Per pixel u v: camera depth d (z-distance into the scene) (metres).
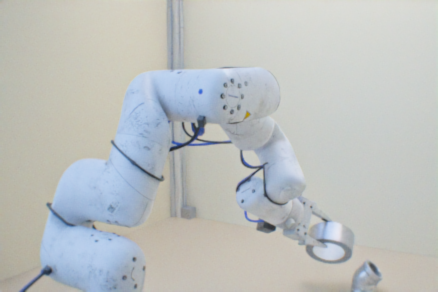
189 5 2.004
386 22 1.654
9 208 1.542
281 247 1.803
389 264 1.637
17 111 1.539
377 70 1.691
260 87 1.004
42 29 1.580
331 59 1.763
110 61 1.813
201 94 0.929
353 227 1.805
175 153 2.078
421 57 1.615
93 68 1.756
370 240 1.780
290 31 1.821
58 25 1.626
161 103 0.982
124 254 0.861
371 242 1.779
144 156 0.904
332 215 1.837
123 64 1.862
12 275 1.562
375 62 1.691
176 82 0.966
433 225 1.666
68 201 0.932
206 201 2.087
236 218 2.031
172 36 2.022
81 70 1.717
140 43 1.917
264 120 1.132
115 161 0.906
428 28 1.590
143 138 0.908
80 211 0.933
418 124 1.649
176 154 2.076
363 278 1.426
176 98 0.961
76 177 0.928
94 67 1.759
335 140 1.796
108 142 1.839
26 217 1.593
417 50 1.618
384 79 1.684
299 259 1.700
